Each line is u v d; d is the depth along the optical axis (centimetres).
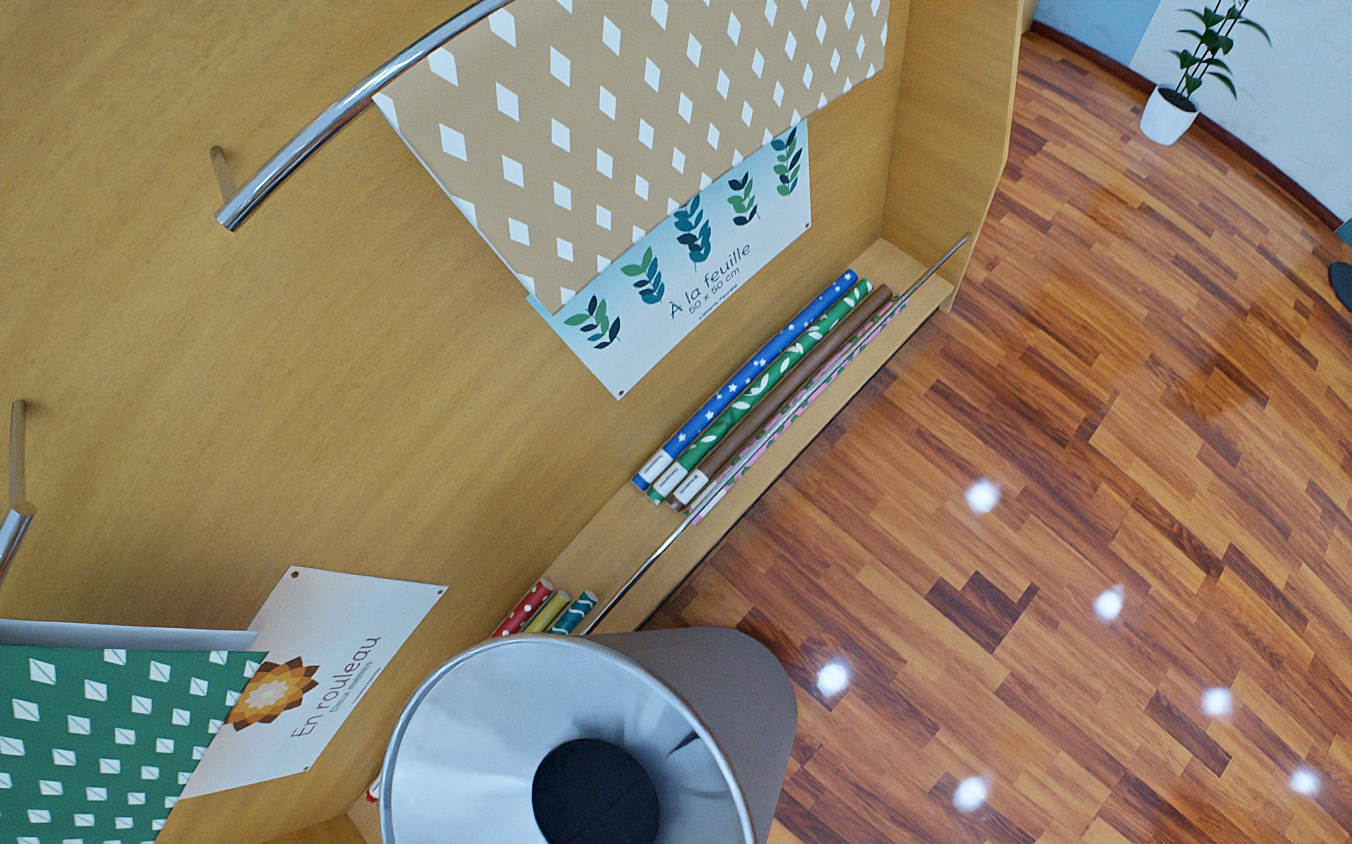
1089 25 151.7
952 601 106.4
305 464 39.3
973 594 106.7
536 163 29.9
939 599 106.5
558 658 41.8
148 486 25.5
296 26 18.2
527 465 71.9
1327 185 131.6
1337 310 129.9
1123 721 98.1
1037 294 128.0
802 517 111.7
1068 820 92.5
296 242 27.6
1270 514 110.5
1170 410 118.6
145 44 11.9
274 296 28.4
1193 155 148.3
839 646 104.1
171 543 29.2
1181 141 150.4
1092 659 102.2
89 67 10.2
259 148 21.3
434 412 50.9
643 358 78.6
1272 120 130.7
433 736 39.8
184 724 26.8
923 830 93.0
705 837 39.9
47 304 14.0
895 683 101.8
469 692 41.3
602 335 67.0
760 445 84.1
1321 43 98.7
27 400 14.8
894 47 68.0
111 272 16.9
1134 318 126.3
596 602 93.2
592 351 67.5
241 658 30.3
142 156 15.3
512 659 41.5
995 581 107.4
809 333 106.9
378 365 41.0
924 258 114.1
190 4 12.6
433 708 39.8
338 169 27.0
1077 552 108.8
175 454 26.7
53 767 16.0
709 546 98.2
